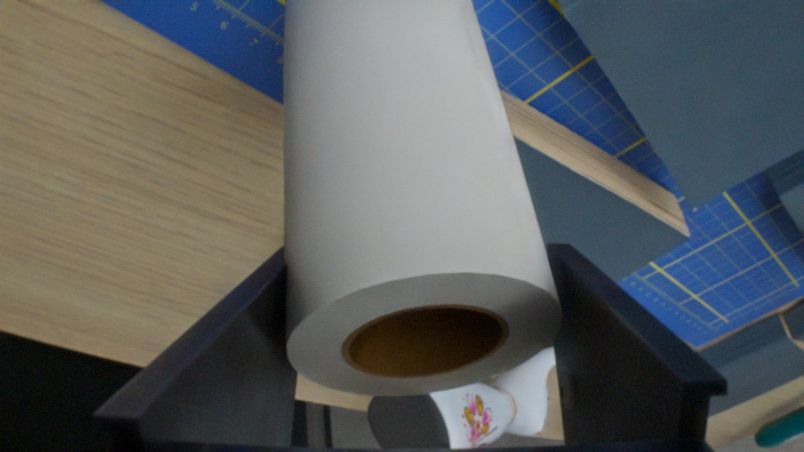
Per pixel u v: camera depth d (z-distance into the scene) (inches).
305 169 4.57
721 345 16.39
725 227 11.55
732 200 10.84
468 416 11.78
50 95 7.28
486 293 3.97
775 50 6.88
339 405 16.46
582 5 6.23
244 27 6.86
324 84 4.85
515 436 43.35
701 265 12.63
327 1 5.41
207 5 6.56
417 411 11.49
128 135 8.03
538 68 7.89
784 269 13.42
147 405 2.13
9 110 7.34
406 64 4.74
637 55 6.77
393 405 11.74
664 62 6.89
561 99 8.37
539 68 7.89
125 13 6.46
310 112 4.82
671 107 7.48
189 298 11.39
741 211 11.18
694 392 2.28
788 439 23.31
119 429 2.03
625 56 6.77
